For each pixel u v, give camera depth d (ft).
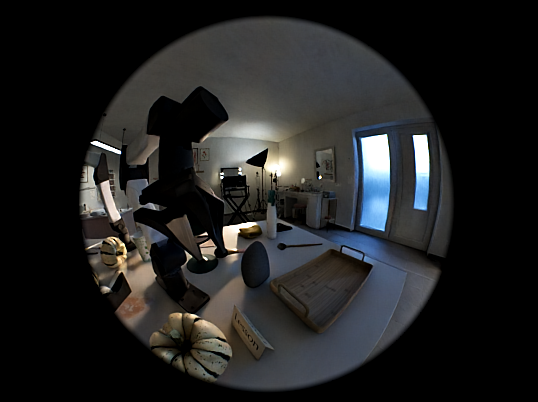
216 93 4.687
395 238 5.101
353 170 7.128
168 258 0.656
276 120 8.609
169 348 0.206
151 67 1.688
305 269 1.168
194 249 0.560
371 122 5.155
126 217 4.043
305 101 5.741
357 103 4.778
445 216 2.141
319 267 1.183
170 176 0.328
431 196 3.076
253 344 0.407
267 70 3.441
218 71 3.182
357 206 7.717
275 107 6.661
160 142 0.433
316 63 2.780
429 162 2.933
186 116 0.367
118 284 0.475
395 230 5.147
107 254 0.633
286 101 5.919
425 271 2.210
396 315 1.468
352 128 6.462
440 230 2.358
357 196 7.621
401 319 1.267
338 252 1.310
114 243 0.771
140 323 0.354
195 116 0.370
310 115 7.421
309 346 0.415
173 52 1.553
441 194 2.360
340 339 0.408
